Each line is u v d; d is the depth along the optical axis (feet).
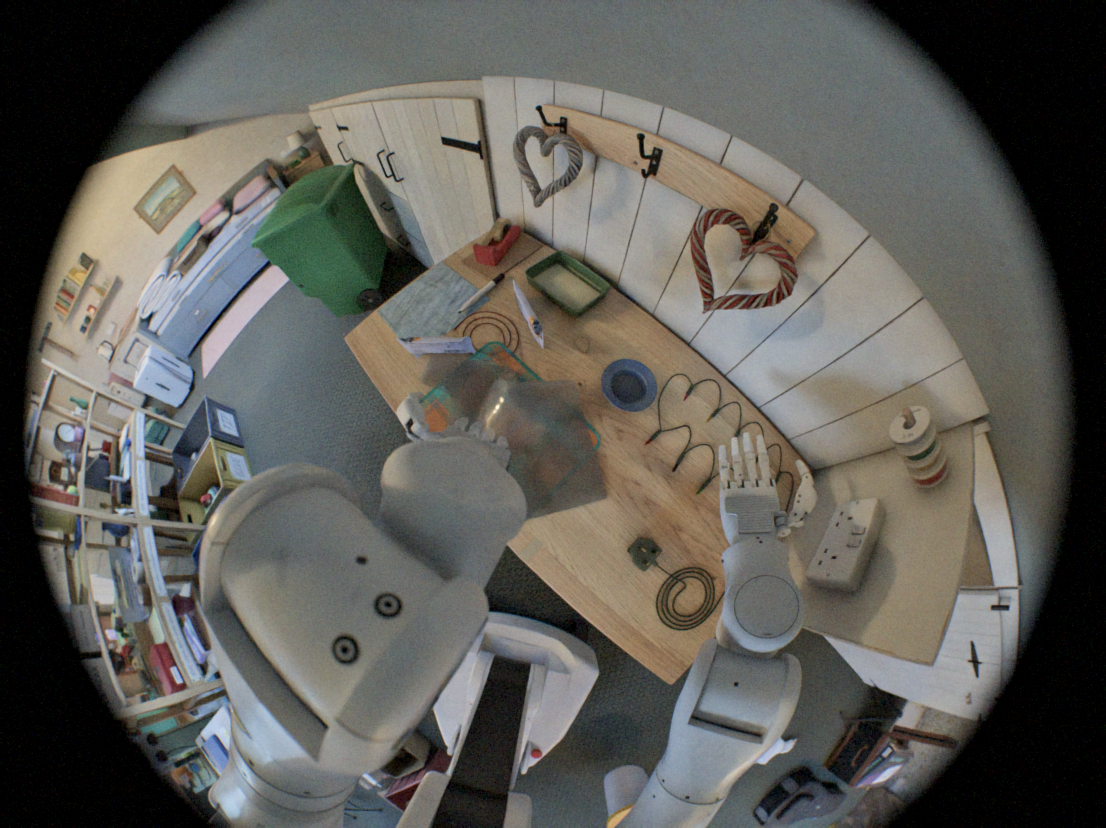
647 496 1.575
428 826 0.434
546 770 2.517
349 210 3.398
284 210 2.463
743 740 0.349
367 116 2.026
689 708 0.473
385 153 2.569
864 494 1.018
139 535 1.312
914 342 0.614
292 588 0.176
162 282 3.026
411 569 0.271
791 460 1.627
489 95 1.204
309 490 0.275
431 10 0.322
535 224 2.121
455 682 2.131
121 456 1.597
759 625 0.535
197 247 3.518
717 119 0.643
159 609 1.074
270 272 5.779
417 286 2.061
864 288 0.714
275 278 5.648
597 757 2.606
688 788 0.336
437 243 3.818
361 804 1.774
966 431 0.462
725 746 0.365
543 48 0.580
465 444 0.581
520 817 0.617
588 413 1.728
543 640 2.461
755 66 0.258
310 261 3.440
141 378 2.777
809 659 2.891
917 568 0.472
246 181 4.384
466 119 1.467
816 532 1.223
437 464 0.428
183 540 2.749
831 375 1.124
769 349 1.390
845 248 0.684
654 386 1.705
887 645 0.400
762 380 1.584
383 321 1.961
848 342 0.933
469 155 1.818
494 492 0.434
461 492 0.387
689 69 0.418
